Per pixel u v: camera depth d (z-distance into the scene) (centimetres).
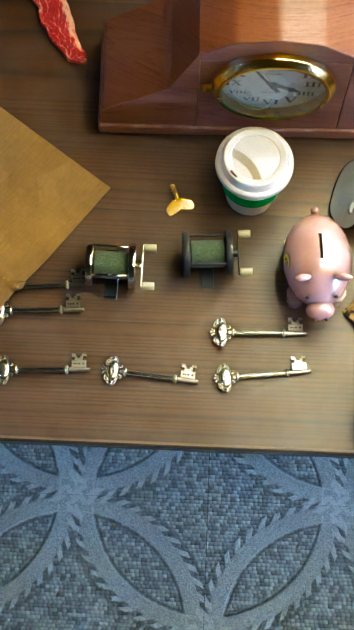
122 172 172.4
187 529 231.8
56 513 232.6
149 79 164.1
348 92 161.6
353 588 228.8
